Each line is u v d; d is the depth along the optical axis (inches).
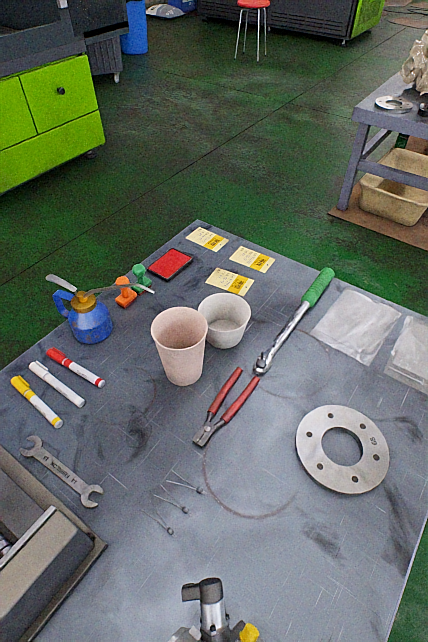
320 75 140.17
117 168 94.64
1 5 83.06
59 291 30.93
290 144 103.49
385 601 20.34
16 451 25.61
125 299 33.82
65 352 30.99
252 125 111.70
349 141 104.77
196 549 21.89
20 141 78.88
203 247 39.89
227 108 119.69
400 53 158.29
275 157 98.61
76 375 29.55
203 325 26.83
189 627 19.61
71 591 20.45
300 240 75.91
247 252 39.30
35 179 91.07
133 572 21.16
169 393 28.54
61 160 88.36
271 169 94.51
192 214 81.71
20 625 18.23
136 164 95.99
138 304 34.51
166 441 26.10
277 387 28.90
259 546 22.00
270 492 23.94
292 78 137.97
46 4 75.69
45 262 71.35
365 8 158.60
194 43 167.18
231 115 116.14
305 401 28.13
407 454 25.55
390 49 162.00
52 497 23.27
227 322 32.93
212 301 31.66
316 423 26.39
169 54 156.55
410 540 22.22
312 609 20.10
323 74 140.90
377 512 23.20
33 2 77.32
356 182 90.55
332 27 160.57
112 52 126.98
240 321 32.21
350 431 26.15
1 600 17.00
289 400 28.18
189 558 21.60
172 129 109.51
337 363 30.35
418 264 71.25
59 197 85.94
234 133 107.89
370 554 21.75
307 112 117.79
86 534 21.64
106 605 20.19
